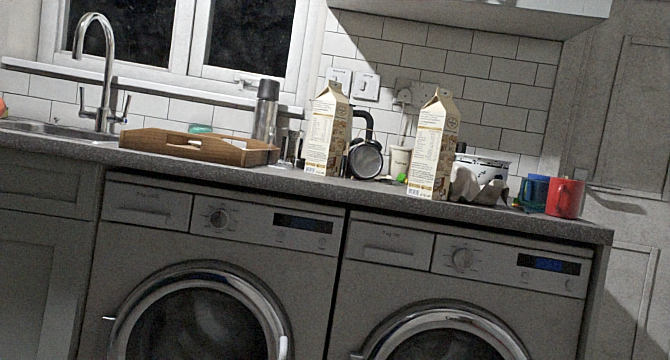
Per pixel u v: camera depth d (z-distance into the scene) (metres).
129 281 1.378
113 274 1.378
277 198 1.357
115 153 1.291
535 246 1.350
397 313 1.378
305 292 1.371
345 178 1.549
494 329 1.321
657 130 1.905
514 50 1.859
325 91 1.529
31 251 1.358
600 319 1.950
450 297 1.364
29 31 2.005
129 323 1.338
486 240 1.370
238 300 1.336
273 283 1.371
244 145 1.898
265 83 1.795
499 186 1.386
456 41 1.861
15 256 1.360
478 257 1.352
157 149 1.343
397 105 1.879
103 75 1.877
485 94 1.870
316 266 1.366
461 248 1.344
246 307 1.339
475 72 1.866
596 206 1.926
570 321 1.362
